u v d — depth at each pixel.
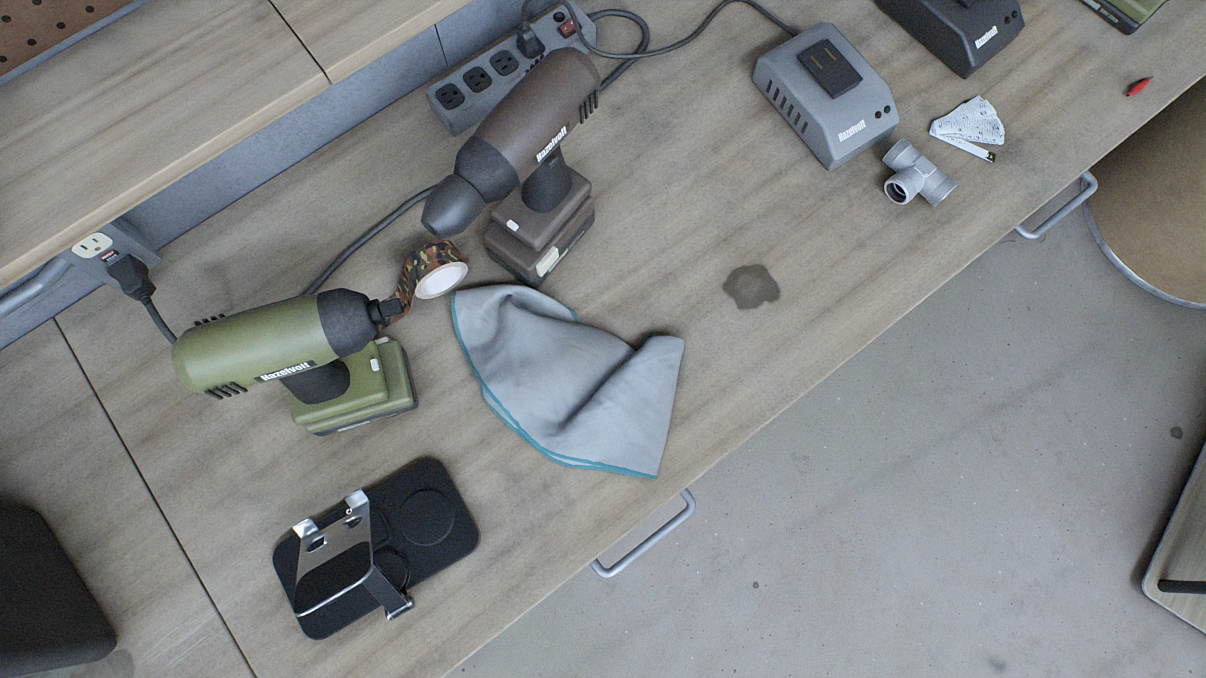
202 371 0.555
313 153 0.866
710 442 0.764
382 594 0.670
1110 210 1.767
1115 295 1.787
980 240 0.828
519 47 0.859
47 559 0.690
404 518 0.725
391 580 0.704
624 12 0.902
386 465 0.759
